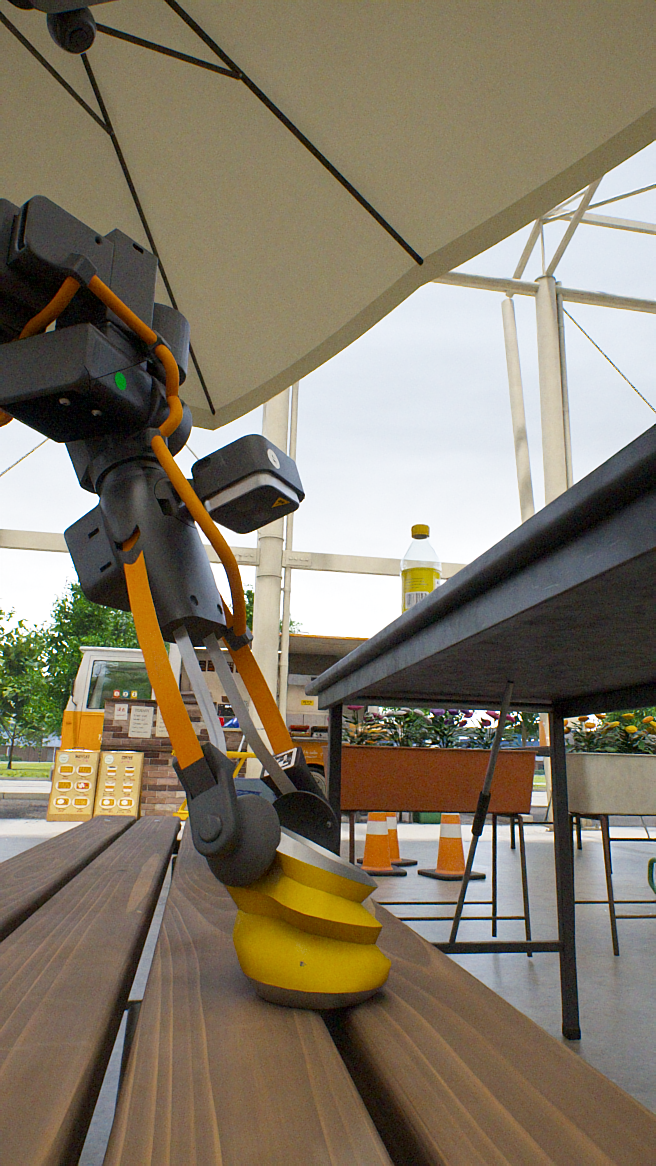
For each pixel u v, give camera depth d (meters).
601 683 1.307
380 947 0.404
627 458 0.410
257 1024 0.278
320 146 2.349
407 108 2.143
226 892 0.569
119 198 2.709
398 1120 0.221
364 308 2.848
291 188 2.496
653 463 0.391
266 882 0.319
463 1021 0.287
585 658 1.035
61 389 0.376
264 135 2.363
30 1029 0.266
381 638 0.960
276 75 2.187
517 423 9.066
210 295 3.025
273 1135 0.194
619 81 1.916
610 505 0.450
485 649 0.981
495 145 2.155
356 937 0.308
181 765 0.327
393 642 0.946
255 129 2.353
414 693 1.551
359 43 2.028
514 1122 0.205
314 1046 0.257
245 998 0.308
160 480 0.416
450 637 0.745
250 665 0.428
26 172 2.558
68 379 0.374
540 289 8.630
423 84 2.069
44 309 0.392
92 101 2.417
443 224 2.452
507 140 2.131
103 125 2.426
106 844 0.954
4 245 0.380
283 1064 0.241
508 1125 0.203
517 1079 0.233
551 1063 0.247
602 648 0.951
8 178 2.566
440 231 2.480
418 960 0.378
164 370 0.422
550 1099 0.220
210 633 0.407
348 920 0.304
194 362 3.429
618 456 0.419
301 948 0.301
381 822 3.782
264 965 0.301
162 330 0.439
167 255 2.922
